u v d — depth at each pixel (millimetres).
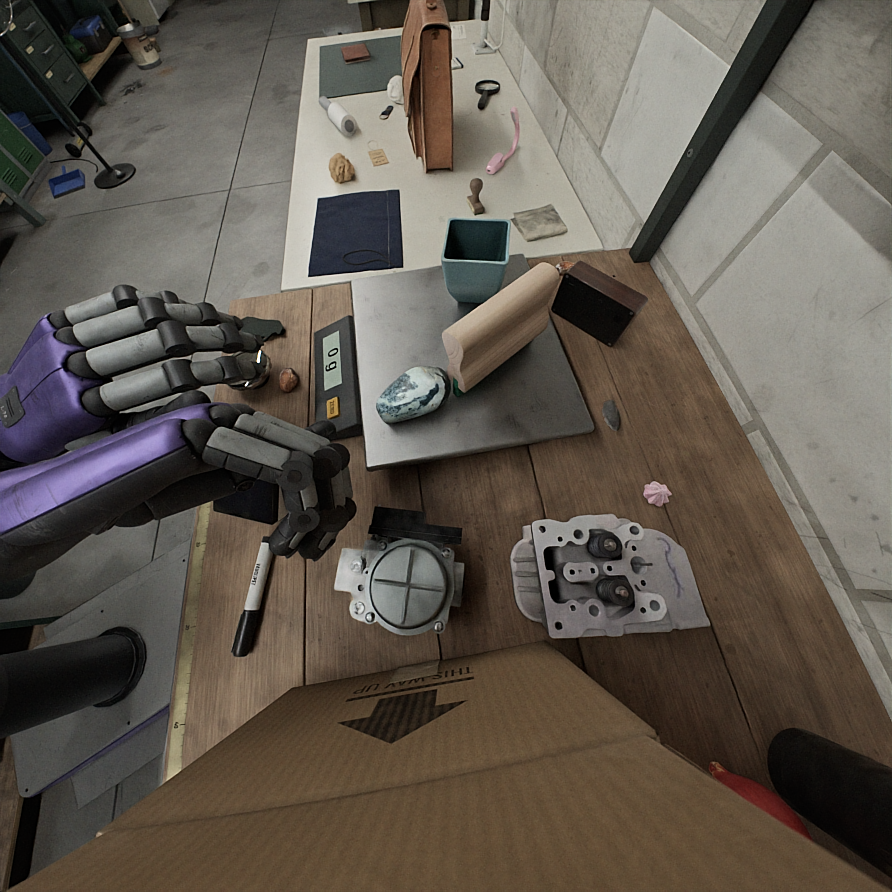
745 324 427
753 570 377
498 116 952
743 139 389
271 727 246
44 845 909
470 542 402
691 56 436
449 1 1320
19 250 2063
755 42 326
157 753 870
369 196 810
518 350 414
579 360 502
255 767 188
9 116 2403
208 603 384
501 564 391
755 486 416
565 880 83
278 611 379
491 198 795
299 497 224
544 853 94
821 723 317
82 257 1996
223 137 2507
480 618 369
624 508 412
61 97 2475
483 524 410
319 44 1233
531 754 158
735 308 437
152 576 959
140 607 925
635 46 533
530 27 888
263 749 211
